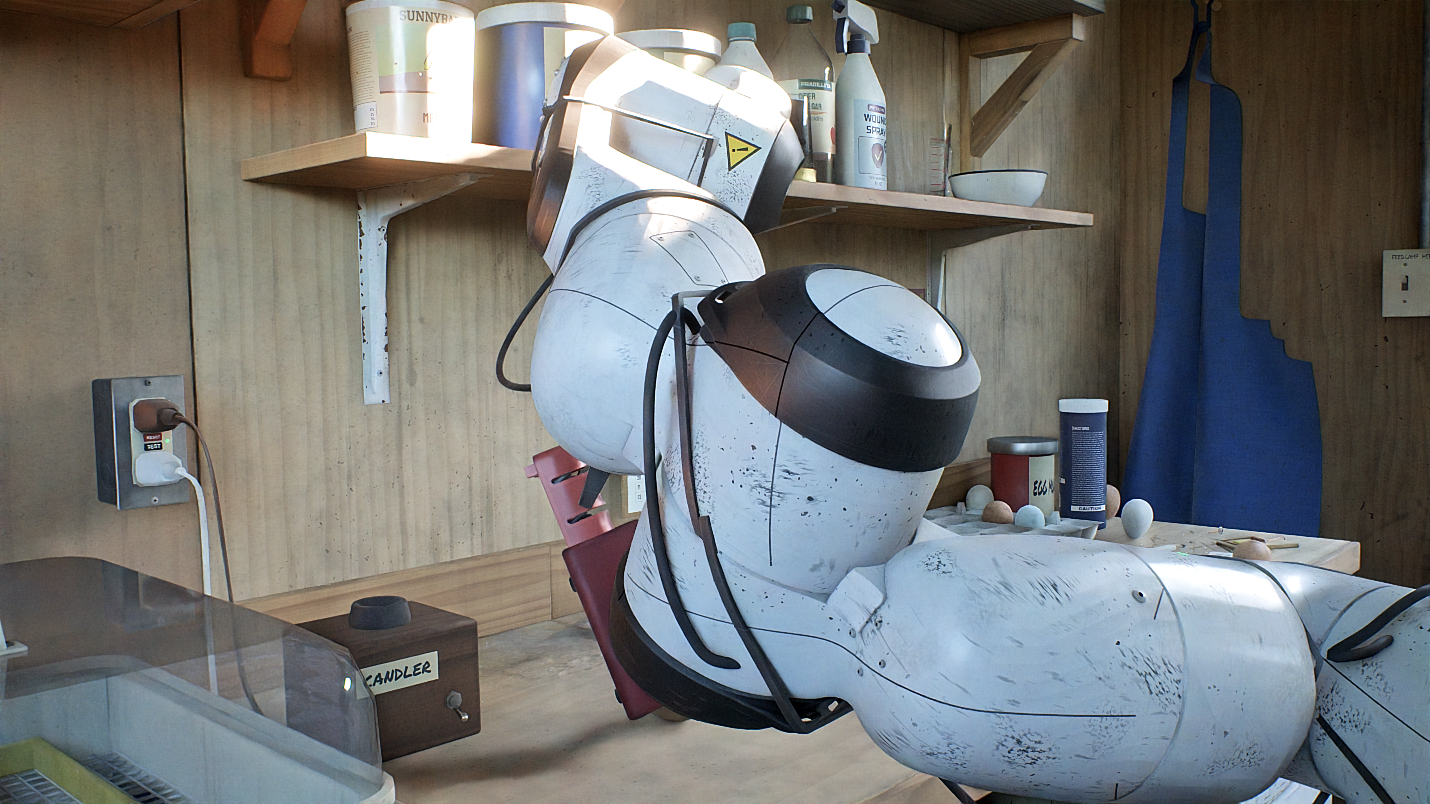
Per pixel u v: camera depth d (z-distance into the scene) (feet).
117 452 3.106
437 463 4.035
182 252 3.378
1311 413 6.649
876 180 5.182
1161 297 7.326
